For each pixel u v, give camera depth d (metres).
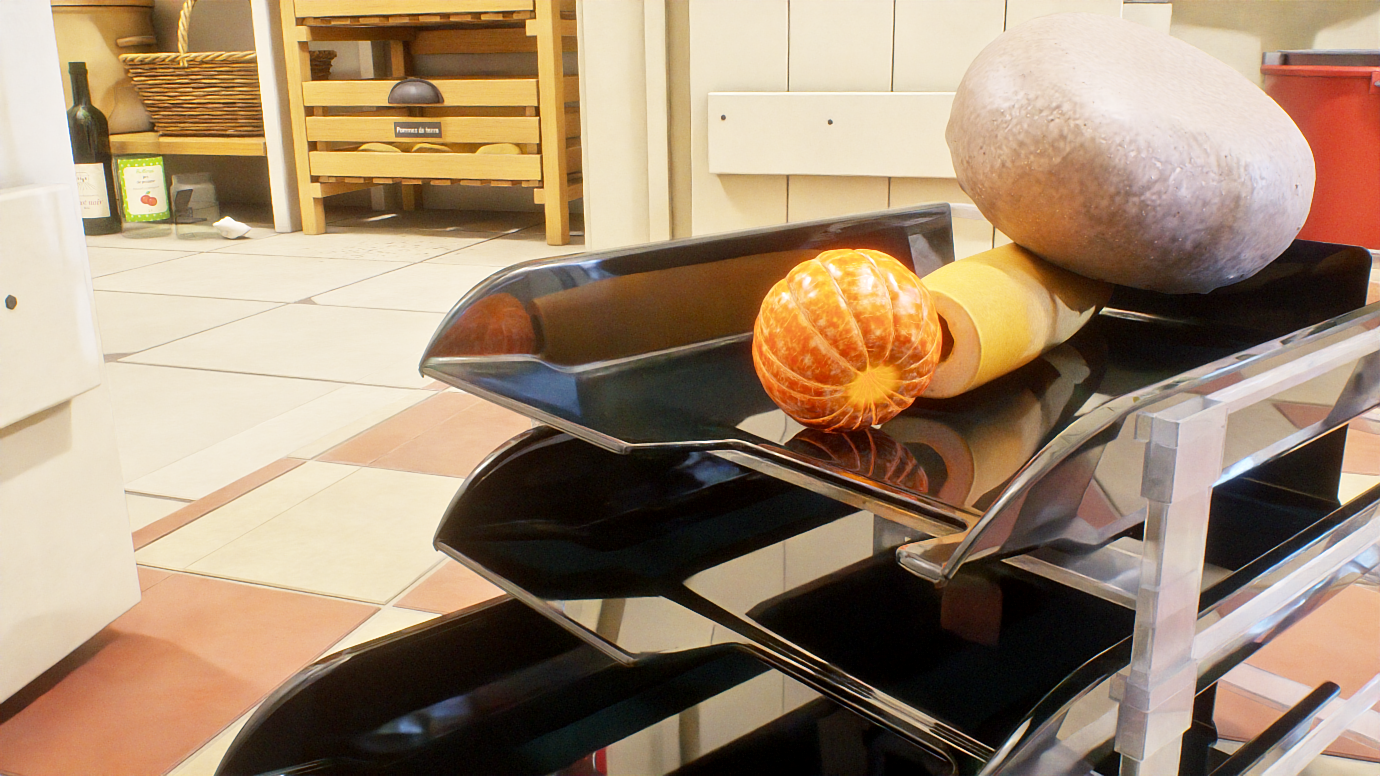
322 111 1.993
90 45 2.215
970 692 0.379
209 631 0.650
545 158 1.869
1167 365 0.488
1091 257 0.459
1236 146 0.446
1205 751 0.467
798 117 1.448
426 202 2.374
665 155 1.557
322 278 1.662
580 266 0.489
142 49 2.302
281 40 2.019
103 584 0.614
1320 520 0.391
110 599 0.620
